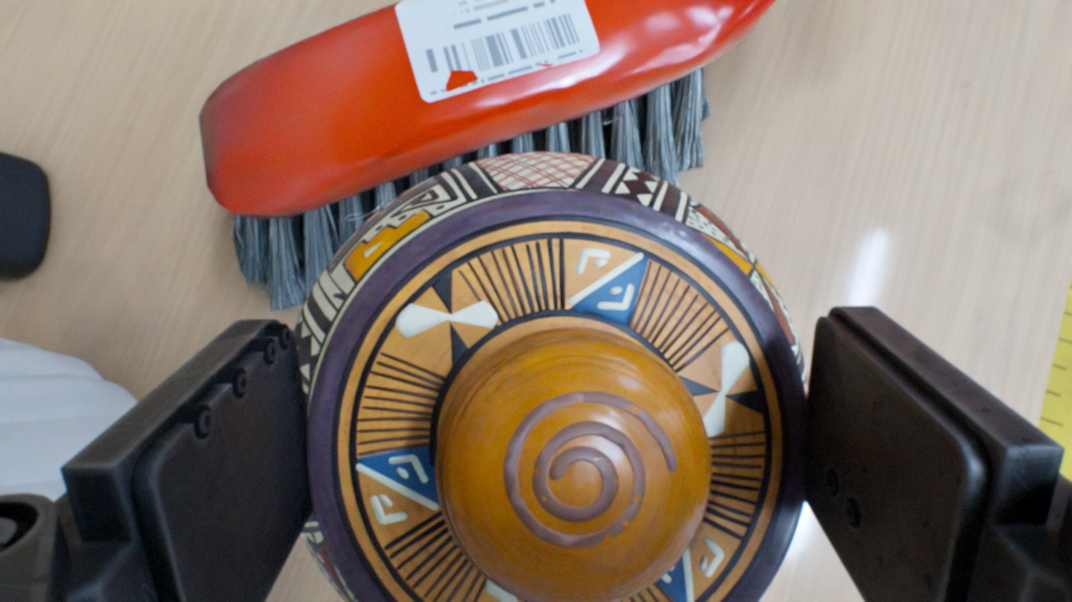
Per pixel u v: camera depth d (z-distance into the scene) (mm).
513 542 74
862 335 87
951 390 70
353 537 99
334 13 286
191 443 70
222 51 285
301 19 286
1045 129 261
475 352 100
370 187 195
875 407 79
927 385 72
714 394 101
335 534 99
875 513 80
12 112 285
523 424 74
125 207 275
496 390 77
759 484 101
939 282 252
